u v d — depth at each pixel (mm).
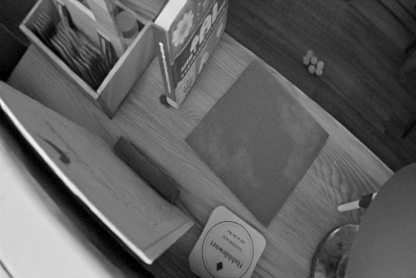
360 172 494
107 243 505
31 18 481
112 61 494
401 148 1408
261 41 1545
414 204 206
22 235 187
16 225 189
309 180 491
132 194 305
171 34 340
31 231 188
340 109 1458
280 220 476
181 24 345
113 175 313
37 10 485
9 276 181
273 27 1568
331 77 1500
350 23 1588
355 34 1570
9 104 209
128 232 191
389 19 1608
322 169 496
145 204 311
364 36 1569
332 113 1452
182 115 518
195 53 448
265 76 529
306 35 1559
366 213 260
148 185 446
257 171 489
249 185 483
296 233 470
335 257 438
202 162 499
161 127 513
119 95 496
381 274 204
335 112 1454
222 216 454
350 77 1502
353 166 496
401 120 1446
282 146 500
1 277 179
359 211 477
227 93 520
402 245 195
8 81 537
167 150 504
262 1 1609
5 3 1034
